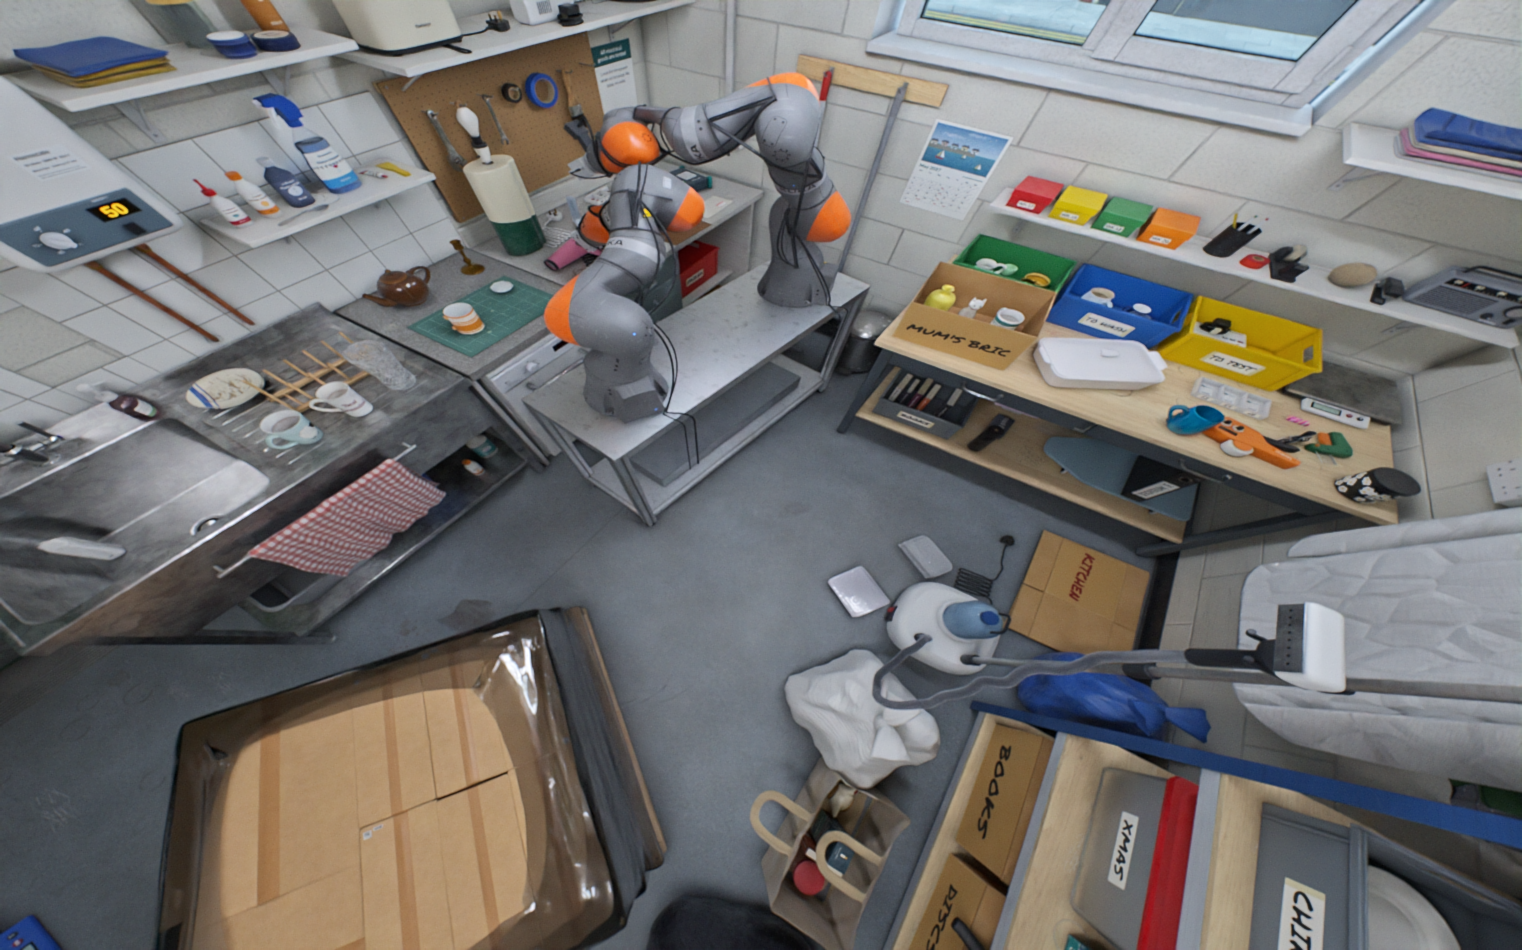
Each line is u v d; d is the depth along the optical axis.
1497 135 1.052
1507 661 0.704
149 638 1.158
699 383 1.477
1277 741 1.225
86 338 1.164
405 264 1.667
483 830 1.089
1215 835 0.795
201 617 1.218
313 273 1.460
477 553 1.949
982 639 1.661
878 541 2.049
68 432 1.230
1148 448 1.525
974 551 2.039
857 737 1.351
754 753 1.579
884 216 2.015
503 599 1.844
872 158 1.835
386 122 1.374
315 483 1.237
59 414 1.204
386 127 1.381
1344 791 0.690
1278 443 1.400
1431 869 0.675
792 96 0.994
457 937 0.988
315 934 0.990
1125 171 1.497
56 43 0.897
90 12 0.905
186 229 1.182
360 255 1.535
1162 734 1.373
